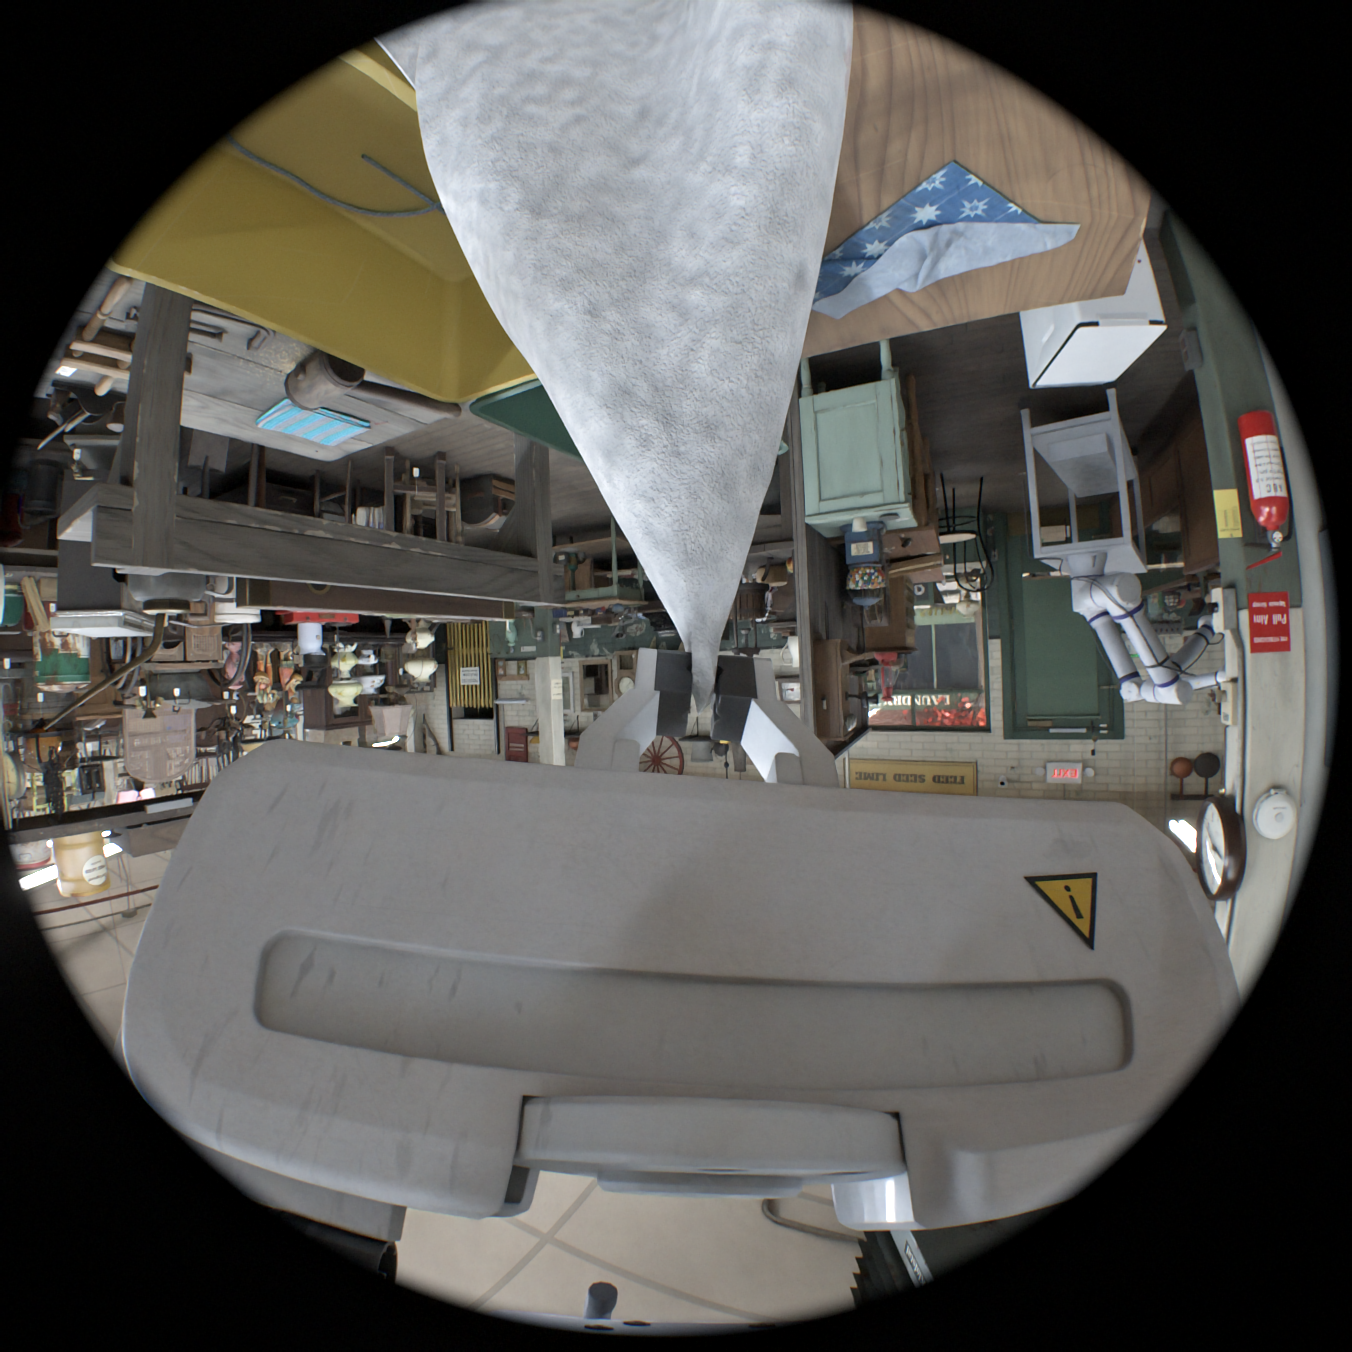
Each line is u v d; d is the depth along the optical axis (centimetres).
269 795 10.5
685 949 9.2
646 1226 191.6
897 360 252.6
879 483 233.2
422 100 16.9
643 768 747.3
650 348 14.3
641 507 14.8
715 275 13.4
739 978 8.9
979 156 44.4
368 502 403.2
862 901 9.9
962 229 54.4
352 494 400.4
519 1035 8.3
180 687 299.0
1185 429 296.2
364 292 51.5
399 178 44.9
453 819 10.5
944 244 56.5
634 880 9.9
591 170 15.0
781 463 277.2
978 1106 7.4
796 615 276.5
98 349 69.4
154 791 669.8
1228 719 143.1
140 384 45.8
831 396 240.5
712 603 14.6
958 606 567.9
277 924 8.8
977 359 249.7
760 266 12.8
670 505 14.3
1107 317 136.5
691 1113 6.4
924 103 39.2
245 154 38.1
